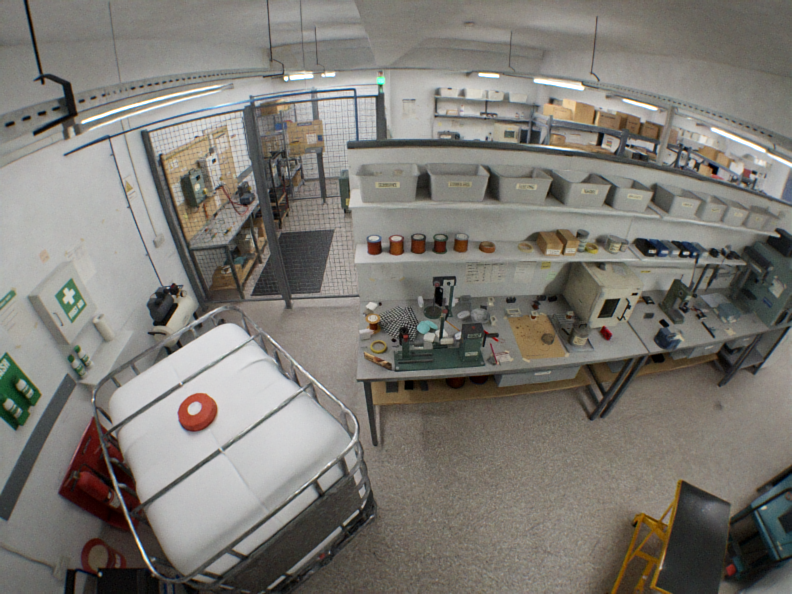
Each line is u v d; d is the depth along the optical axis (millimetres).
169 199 2911
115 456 1711
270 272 4263
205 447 1168
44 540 976
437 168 1746
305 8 2403
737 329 2006
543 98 6097
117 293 2172
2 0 422
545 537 1772
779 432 1947
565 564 1598
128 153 2165
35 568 829
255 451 1180
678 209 1697
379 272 2194
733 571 1102
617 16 1752
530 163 1779
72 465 1401
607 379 2575
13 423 1018
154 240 2672
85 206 1742
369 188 1593
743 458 1874
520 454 2299
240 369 1516
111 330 1961
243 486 1057
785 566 913
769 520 1047
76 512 1320
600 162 1765
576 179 1797
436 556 1737
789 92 1237
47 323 1380
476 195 1642
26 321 1226
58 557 1020
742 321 2083
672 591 909
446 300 2255
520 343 2000
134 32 1639
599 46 3394
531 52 5479
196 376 1473
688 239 2124
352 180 1793
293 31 3678
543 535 1785
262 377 1499
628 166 1774
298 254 4618
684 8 1071
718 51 1540
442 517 1950
